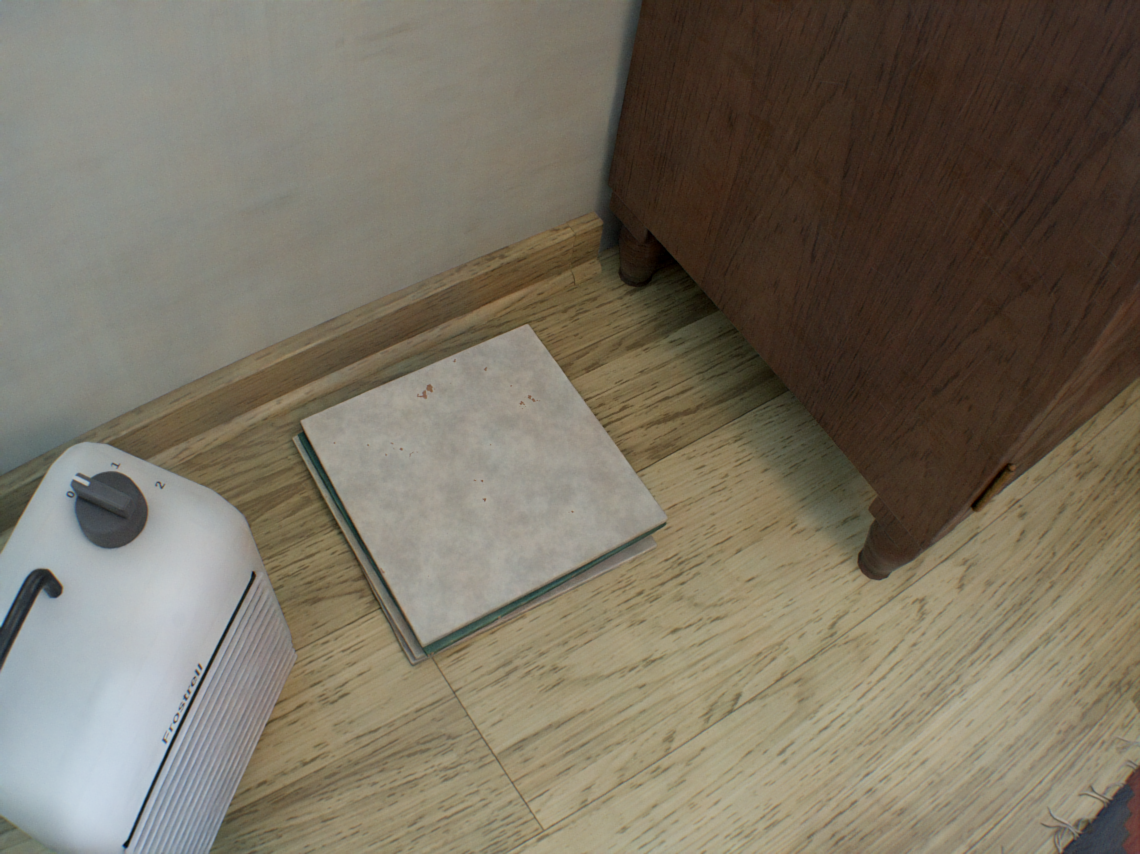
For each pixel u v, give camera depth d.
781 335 0.689
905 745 0.673
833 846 0.627
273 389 0.752
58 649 0.424
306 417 0.771
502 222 0.786
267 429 0.761
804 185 0.599
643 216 0.777
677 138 0.692
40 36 0.420
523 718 0.660
